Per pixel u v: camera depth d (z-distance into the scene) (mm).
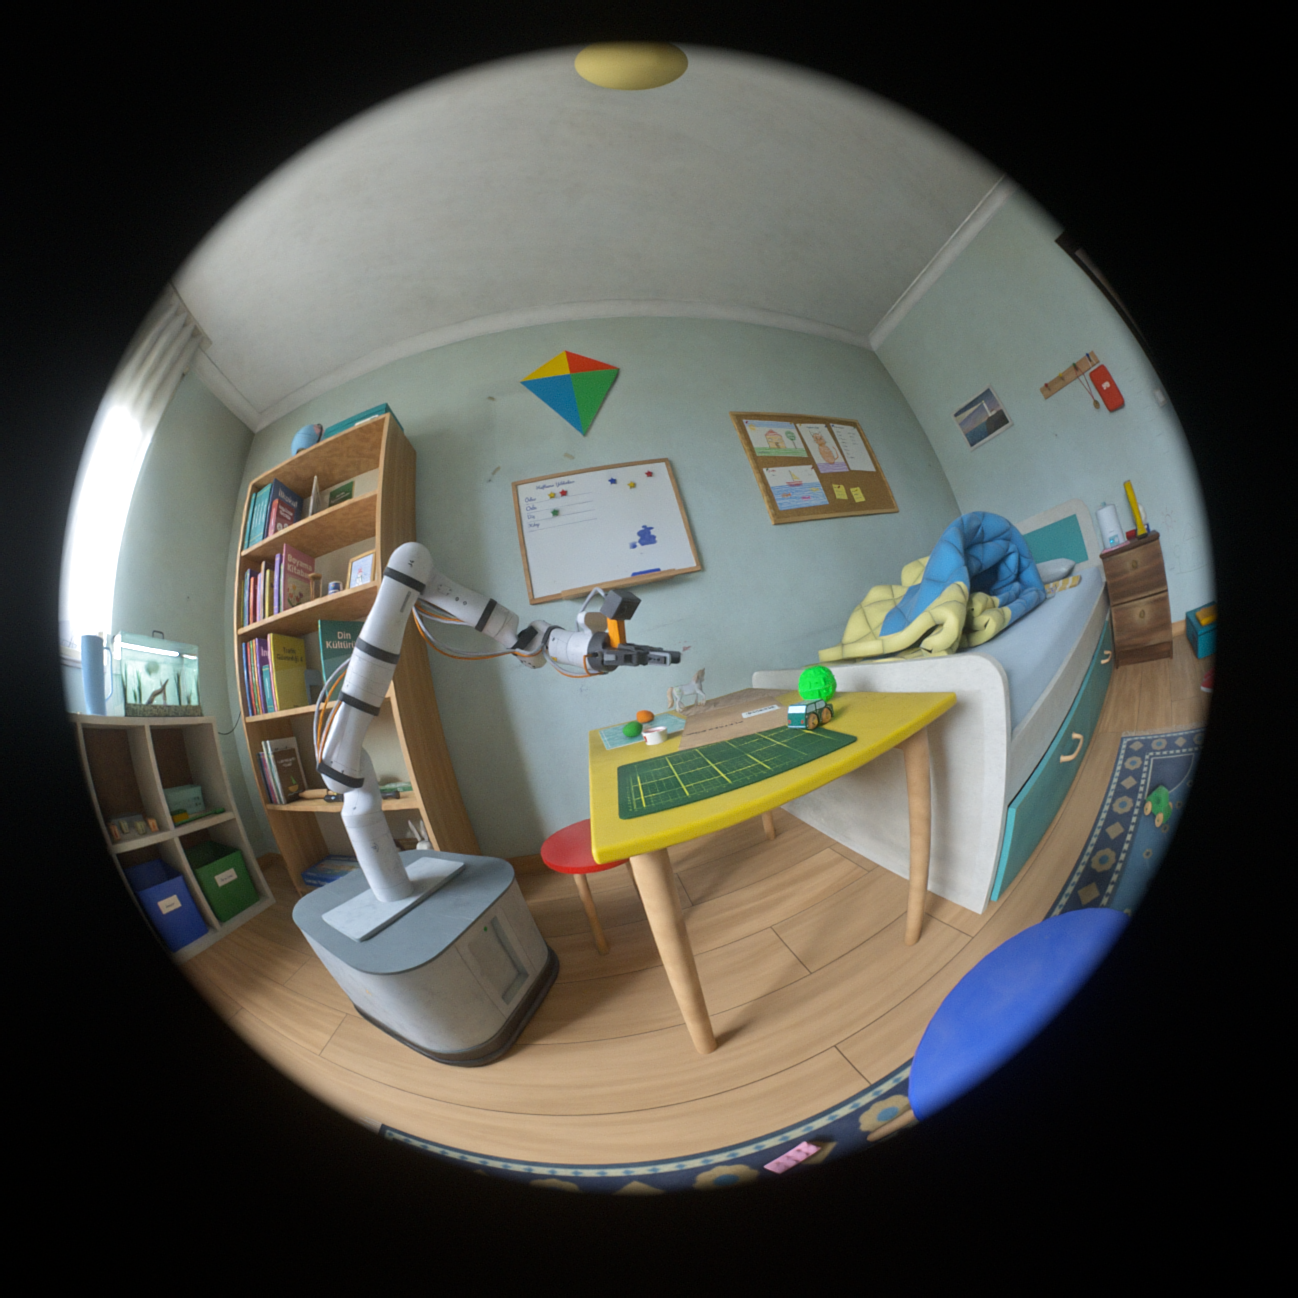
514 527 1269
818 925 521
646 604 1291
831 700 607
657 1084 198
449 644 1171
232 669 958
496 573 1234
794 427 1527
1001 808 318
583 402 1384
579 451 1353
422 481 1245
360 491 1177
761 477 1439
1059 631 462
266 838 846
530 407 1360
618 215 903
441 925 395
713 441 1450
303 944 392
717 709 844
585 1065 250
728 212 899
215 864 345
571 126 336
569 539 1278
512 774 1132
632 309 1528
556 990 469
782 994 360
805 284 1377
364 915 366
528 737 1162
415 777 813
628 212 891
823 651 1032
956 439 1539
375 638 532
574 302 1419
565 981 501
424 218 611
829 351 1747
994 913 259
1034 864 280
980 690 389
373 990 221
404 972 257
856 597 1431
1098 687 444
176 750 467
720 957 520
